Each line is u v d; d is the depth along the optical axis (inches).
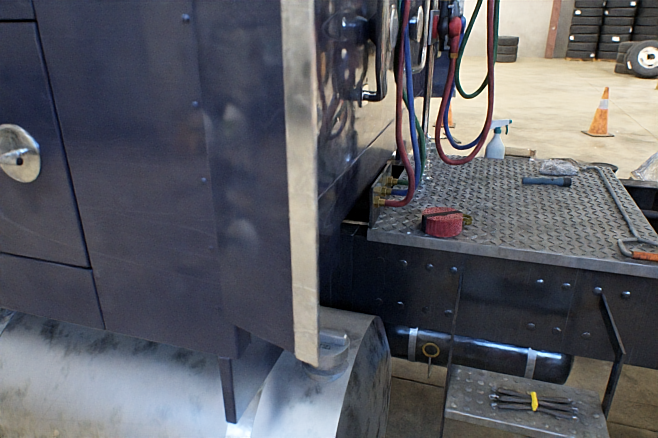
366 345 46.42
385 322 66.85
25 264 35.62
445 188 70.47
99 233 32.08
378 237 57.22
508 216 60.76
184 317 32.61
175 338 33.67
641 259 49.46
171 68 25.82
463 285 57.41
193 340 33.19
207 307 31.61
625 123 320.66
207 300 31.38
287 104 22.31
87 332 49.35
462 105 382.98
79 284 34.62
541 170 76.26
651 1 663.53
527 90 453.64
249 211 26.59
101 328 35.71
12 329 51.09
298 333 27.24
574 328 55.19
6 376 48.91
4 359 49.59
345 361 43.61
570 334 55.61
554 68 624.89
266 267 27.28
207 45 24.38
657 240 54.29
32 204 33.00
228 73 24.14
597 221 59.26
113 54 26.59
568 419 45.38
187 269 30.89
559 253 51.52
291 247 25.29
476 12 62.63
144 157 28.59
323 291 59.22
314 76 21.24
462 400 48.16
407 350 66.15
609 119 332.50
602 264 50.40
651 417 89.08
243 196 26.48
